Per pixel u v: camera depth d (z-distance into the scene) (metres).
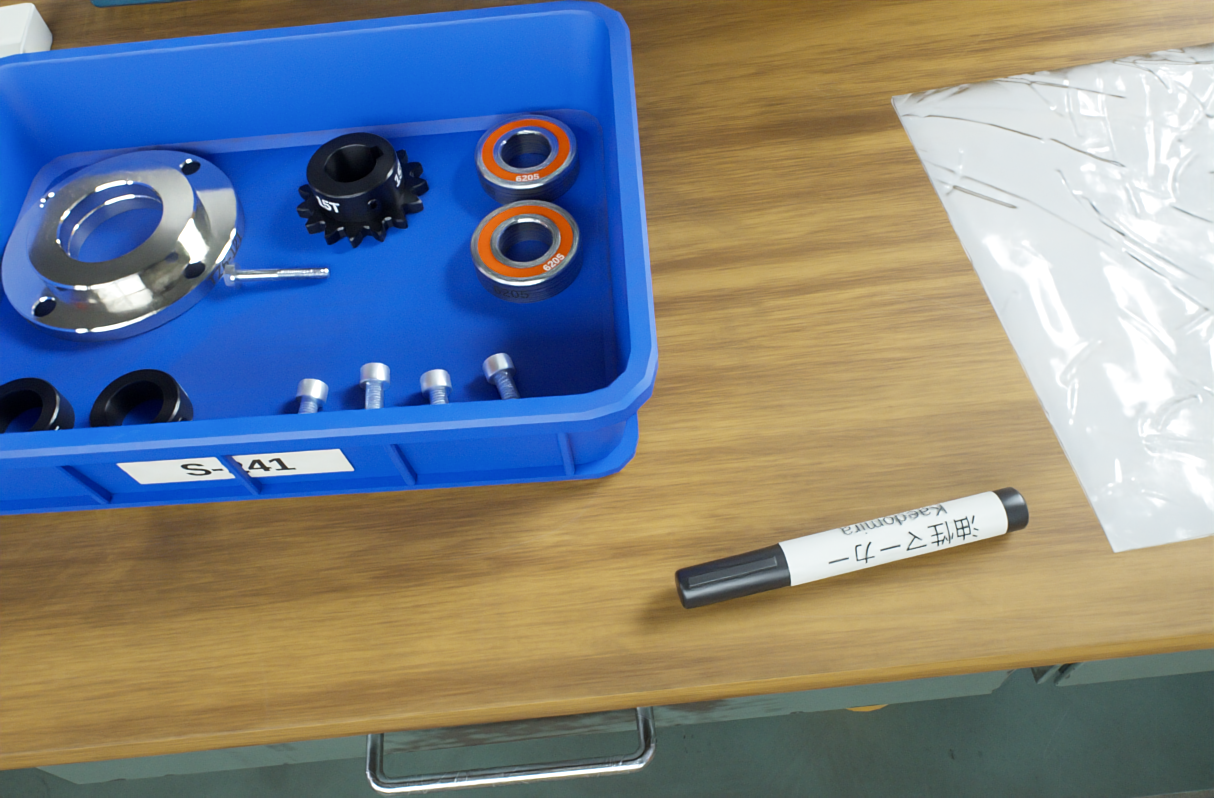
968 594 0.380
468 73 0.515
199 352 0.468
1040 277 0.461
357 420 0.364
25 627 0.408
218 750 0.472
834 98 0.541
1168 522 0.389
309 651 0.391
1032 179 0.495
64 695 0.390
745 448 0.425
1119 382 0.426
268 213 0.516
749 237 0.491
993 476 0.407
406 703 0.376
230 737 0.380
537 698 0.373
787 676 0.369
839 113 0.534
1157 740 0.895
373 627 0.394
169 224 0.489
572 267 0.463
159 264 0.478
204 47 0.502
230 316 0.479
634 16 0.596
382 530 0.418
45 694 0.391
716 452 0.425
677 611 0.387
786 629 0.379
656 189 0.515
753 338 0.456
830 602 0.383
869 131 0.524
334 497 0.429
